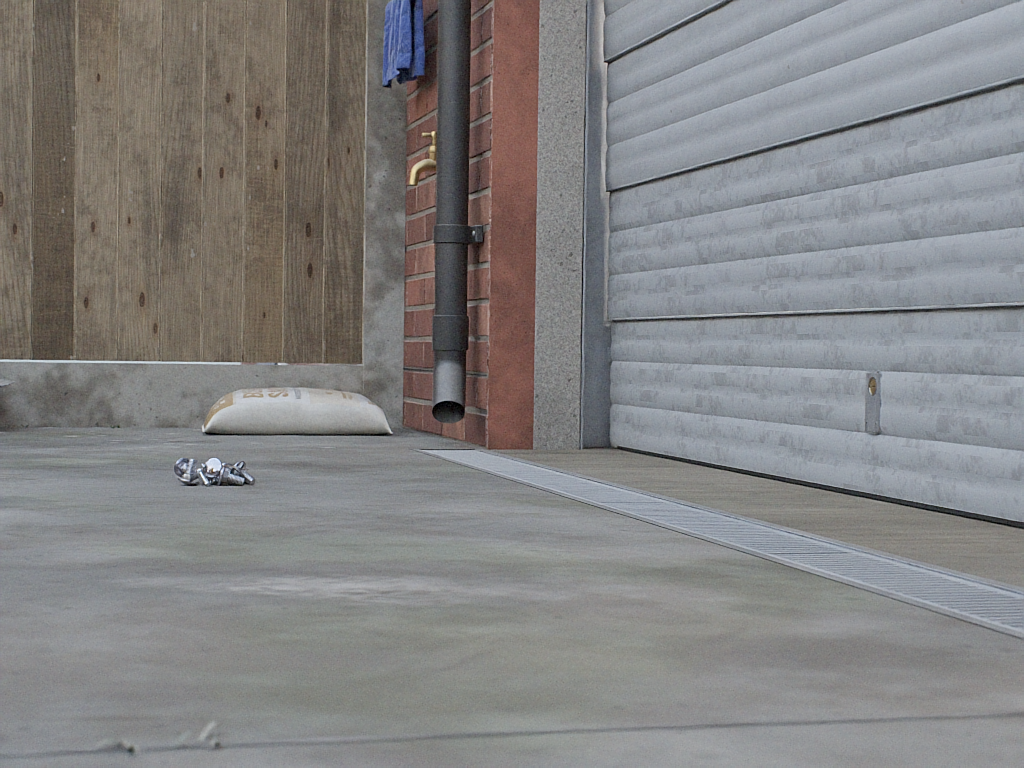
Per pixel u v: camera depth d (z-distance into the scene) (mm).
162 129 4356
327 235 4461
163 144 4358
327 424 4073
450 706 1040
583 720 1006
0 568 1640
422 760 904
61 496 2403
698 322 3225
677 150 3290
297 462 3154
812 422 2740
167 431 4182
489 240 3626
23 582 1548
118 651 1210
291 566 1681
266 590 1516
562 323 3667
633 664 1186
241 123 4413
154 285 4369
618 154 3637
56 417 4303
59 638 1260
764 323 2924
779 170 2852
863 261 2547
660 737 965
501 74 3624
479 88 3714
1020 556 1857
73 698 1050
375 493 2519
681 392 3310
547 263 3656
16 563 1678
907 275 2419
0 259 4274
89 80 4315
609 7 3677
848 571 1717
